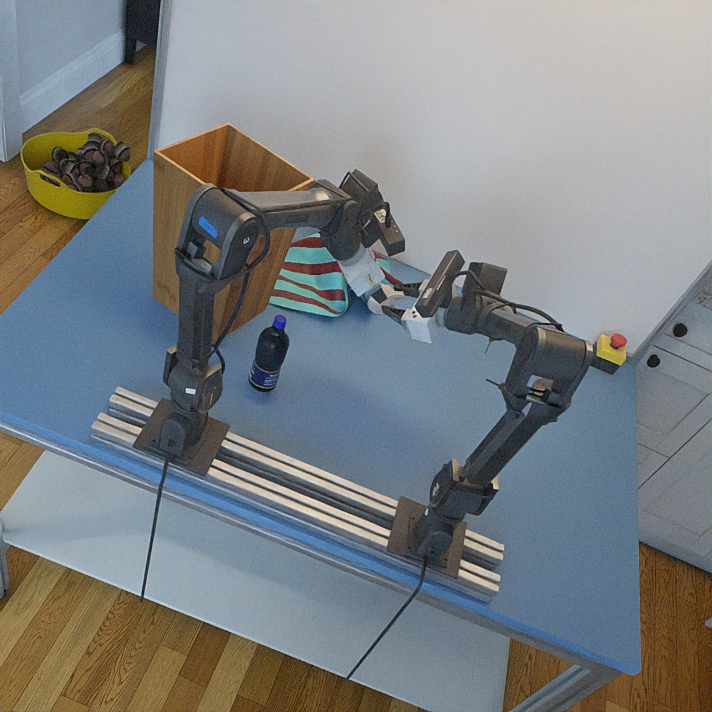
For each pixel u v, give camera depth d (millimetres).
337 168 1705
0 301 2460
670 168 1511
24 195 2809
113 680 1829
